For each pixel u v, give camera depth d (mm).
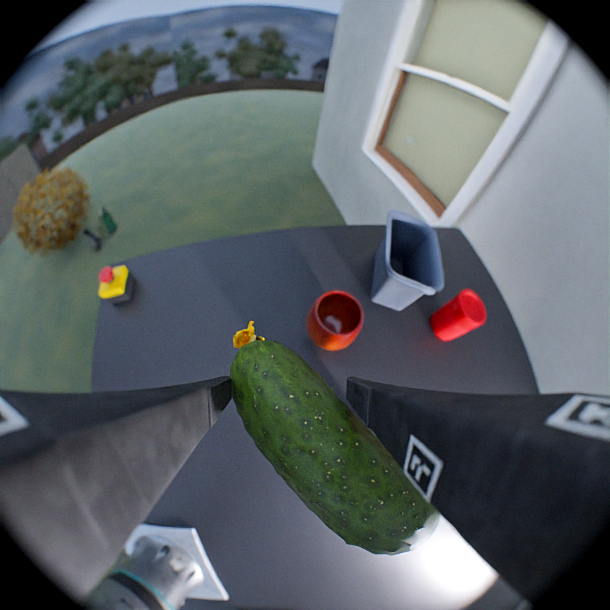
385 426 58
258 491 271
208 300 424
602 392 185
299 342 409
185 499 237
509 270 575
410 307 483
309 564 201
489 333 485
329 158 1880
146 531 172
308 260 505
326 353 406
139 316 382
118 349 340
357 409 83
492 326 499
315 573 189
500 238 583
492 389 405
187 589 100
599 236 191
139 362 339
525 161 363
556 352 394
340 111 1389
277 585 165
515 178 432
